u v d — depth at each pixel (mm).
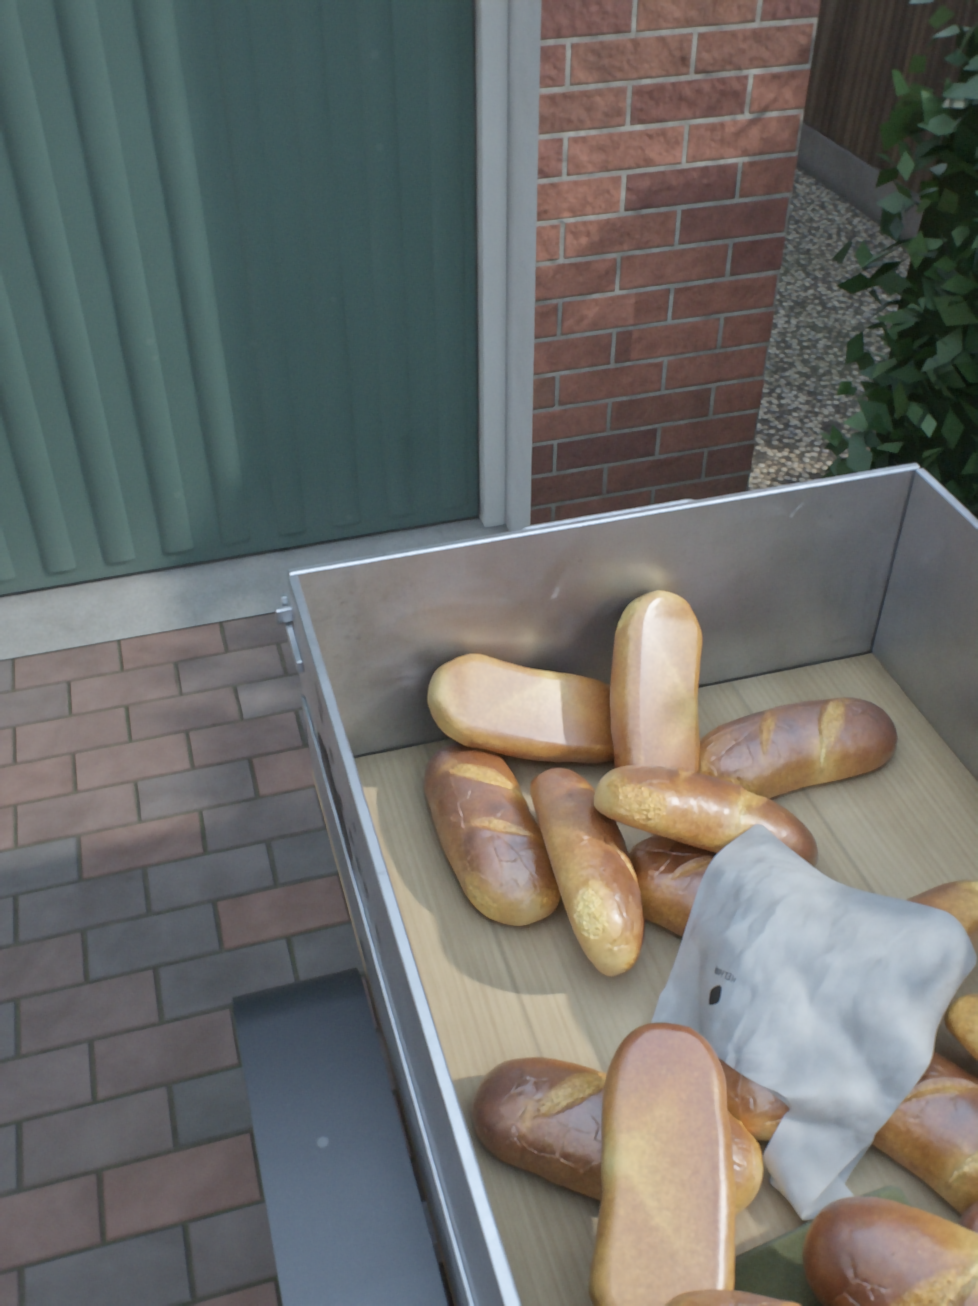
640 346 2505
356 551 2812
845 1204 1097
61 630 2602
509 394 2664
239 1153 1728
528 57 2165
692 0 2124
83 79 2119
